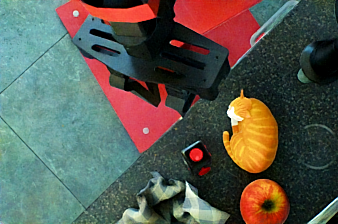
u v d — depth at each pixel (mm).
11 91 1531
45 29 1569
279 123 699
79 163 1497
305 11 729
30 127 1513
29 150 1501
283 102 704
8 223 1462
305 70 629
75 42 465
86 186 1486
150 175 682
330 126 700
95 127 1518
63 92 1535
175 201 658
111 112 1527
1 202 1472
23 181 1484
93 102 1531
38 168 1492
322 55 591
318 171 688
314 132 698
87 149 1505
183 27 442
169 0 424
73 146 1506
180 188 649
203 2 857
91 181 1489
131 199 676
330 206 651
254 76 710
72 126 1517
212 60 419
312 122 700
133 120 1512
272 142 651
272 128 655
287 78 710
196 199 625
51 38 1564
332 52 574
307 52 631
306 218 676
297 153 692
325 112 703
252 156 647
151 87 526
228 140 685
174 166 685
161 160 686
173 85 419
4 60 1548
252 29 1571
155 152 688
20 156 1497
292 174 687
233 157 680
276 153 691
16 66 1546
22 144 1503
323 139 696
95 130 1516
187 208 631
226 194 680
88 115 1524
